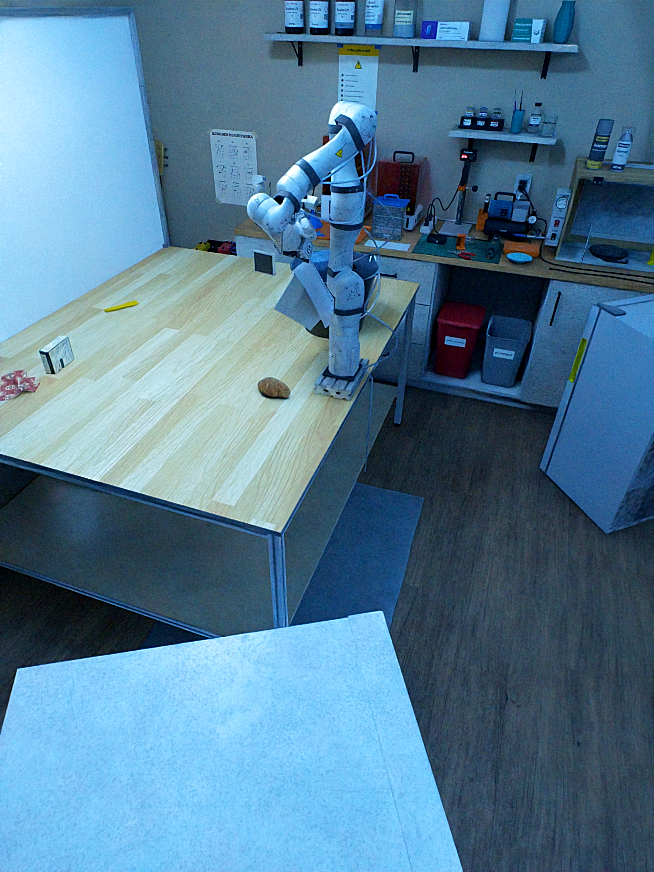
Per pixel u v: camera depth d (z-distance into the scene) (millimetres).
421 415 3050
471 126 2784
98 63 2169
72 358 1926
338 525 2396
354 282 1605
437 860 748
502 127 2778
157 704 905
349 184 1470
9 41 1804
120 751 848
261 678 942
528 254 2735
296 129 3184
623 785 1618
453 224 3077
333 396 1774
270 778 822
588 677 1877
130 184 2489
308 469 1504
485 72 2734
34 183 2011
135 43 2309
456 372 3147
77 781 814
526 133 2723
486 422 3009
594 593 2145
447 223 3089
